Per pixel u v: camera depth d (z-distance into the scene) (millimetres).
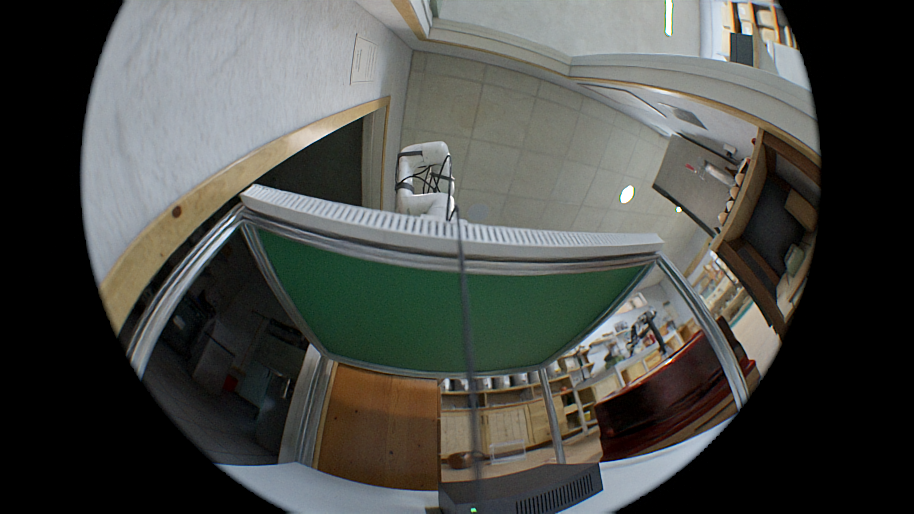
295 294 456
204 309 1082
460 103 2105
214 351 652
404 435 484
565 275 419
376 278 401
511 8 1522
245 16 181
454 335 526
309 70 456
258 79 282
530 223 2776
